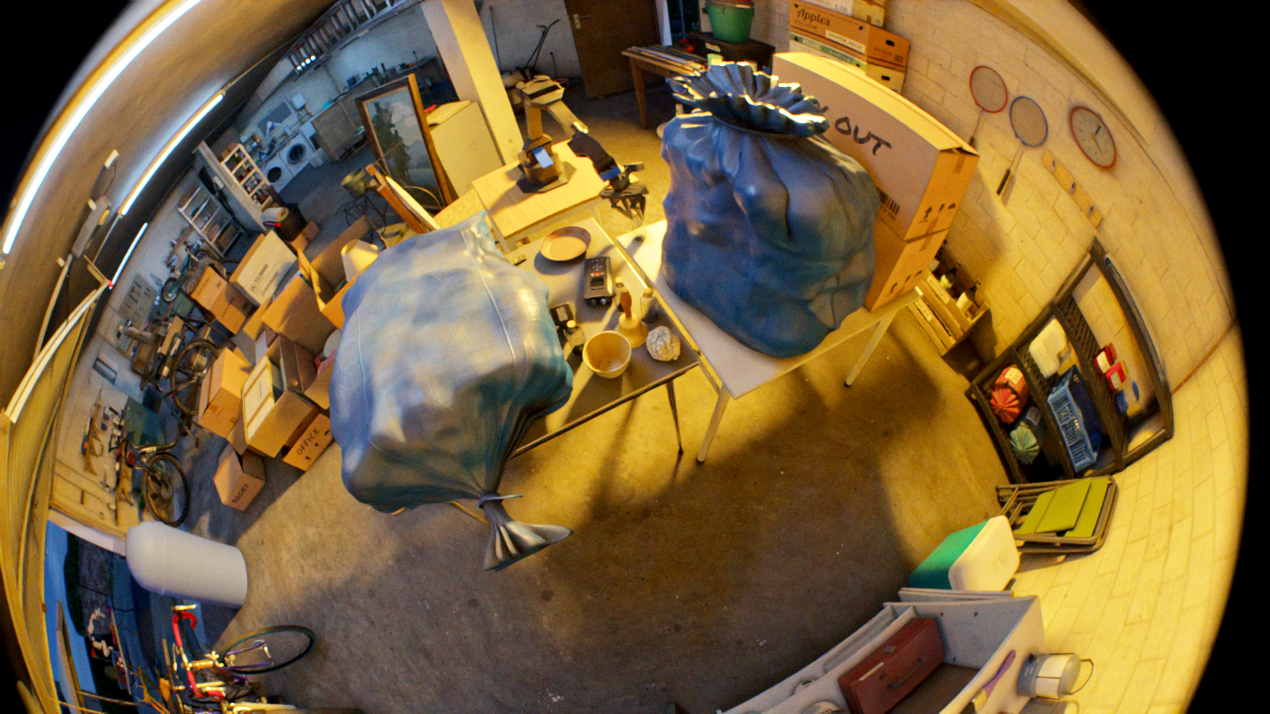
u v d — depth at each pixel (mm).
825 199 458
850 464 1429
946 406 1420
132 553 693
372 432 619
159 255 2512
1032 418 1018
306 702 1318
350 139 3674
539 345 695
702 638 1298
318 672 1388
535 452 1649
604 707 1246
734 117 512
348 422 675
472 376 653
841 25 695
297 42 1001
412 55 3291
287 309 1554
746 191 493
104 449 1218
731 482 1489
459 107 1806
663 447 1578
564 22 2502
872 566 1267
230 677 959
